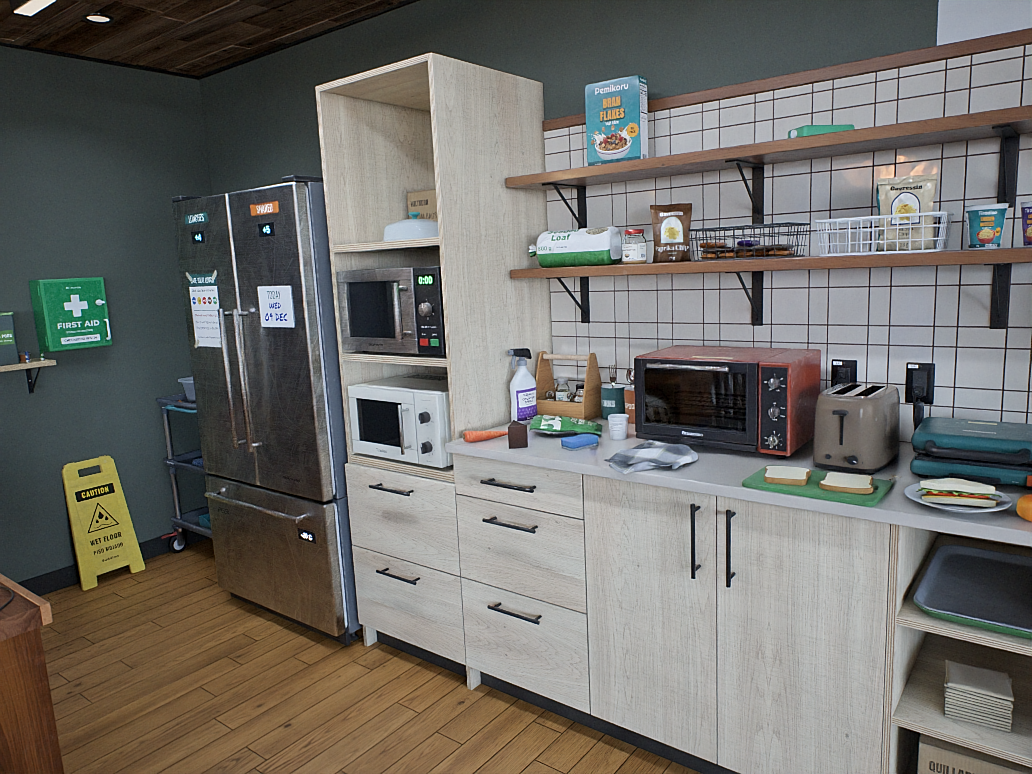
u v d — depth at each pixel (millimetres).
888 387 1948
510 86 2527
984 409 1986
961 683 1649
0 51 3263
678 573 1965
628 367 2632
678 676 2017
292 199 2568
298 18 3148
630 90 2310
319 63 3382
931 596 1708
